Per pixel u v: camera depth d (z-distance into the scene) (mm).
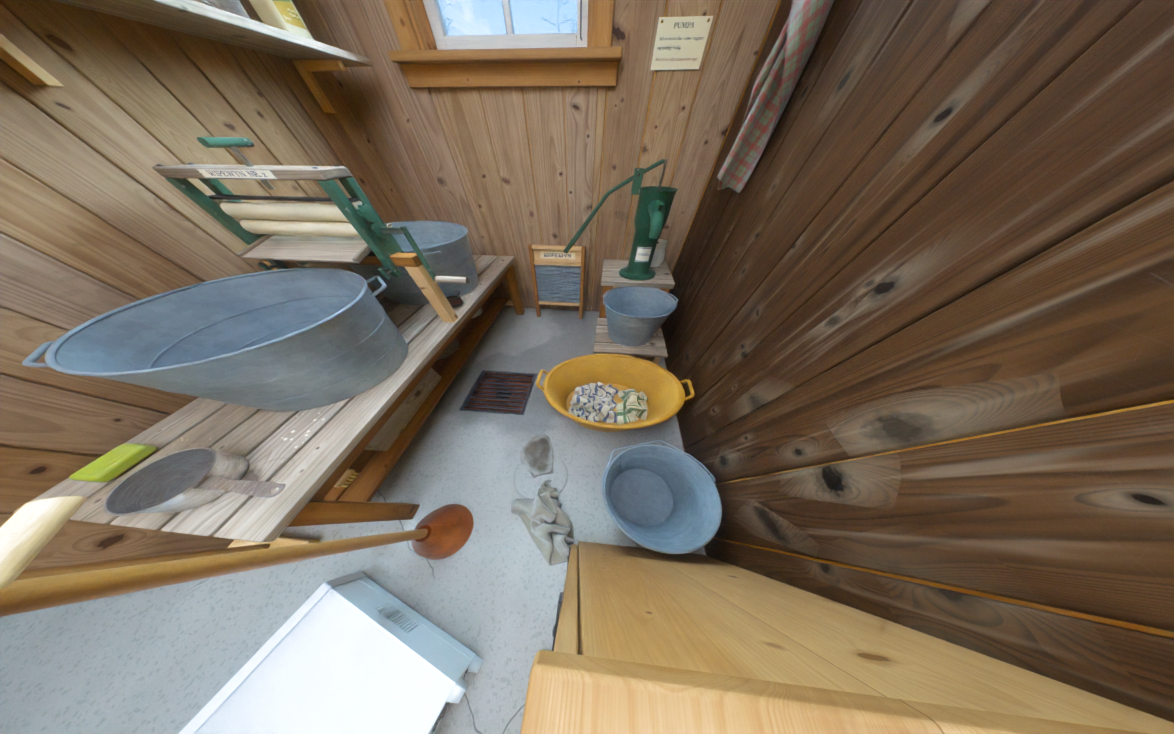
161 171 499
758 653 189
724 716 122
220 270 648
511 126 933
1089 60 211
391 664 498
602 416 1073
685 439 972
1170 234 173
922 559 278
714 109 847
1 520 432
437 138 983
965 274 269
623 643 184
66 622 621
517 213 1211
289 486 463
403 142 1005
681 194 1077
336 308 757
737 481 621
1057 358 210
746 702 125
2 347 419
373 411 591
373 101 906
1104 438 188
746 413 616
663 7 687
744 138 657
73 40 447
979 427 248
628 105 857
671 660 168
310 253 612
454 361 1167
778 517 483
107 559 535
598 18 703
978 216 265
